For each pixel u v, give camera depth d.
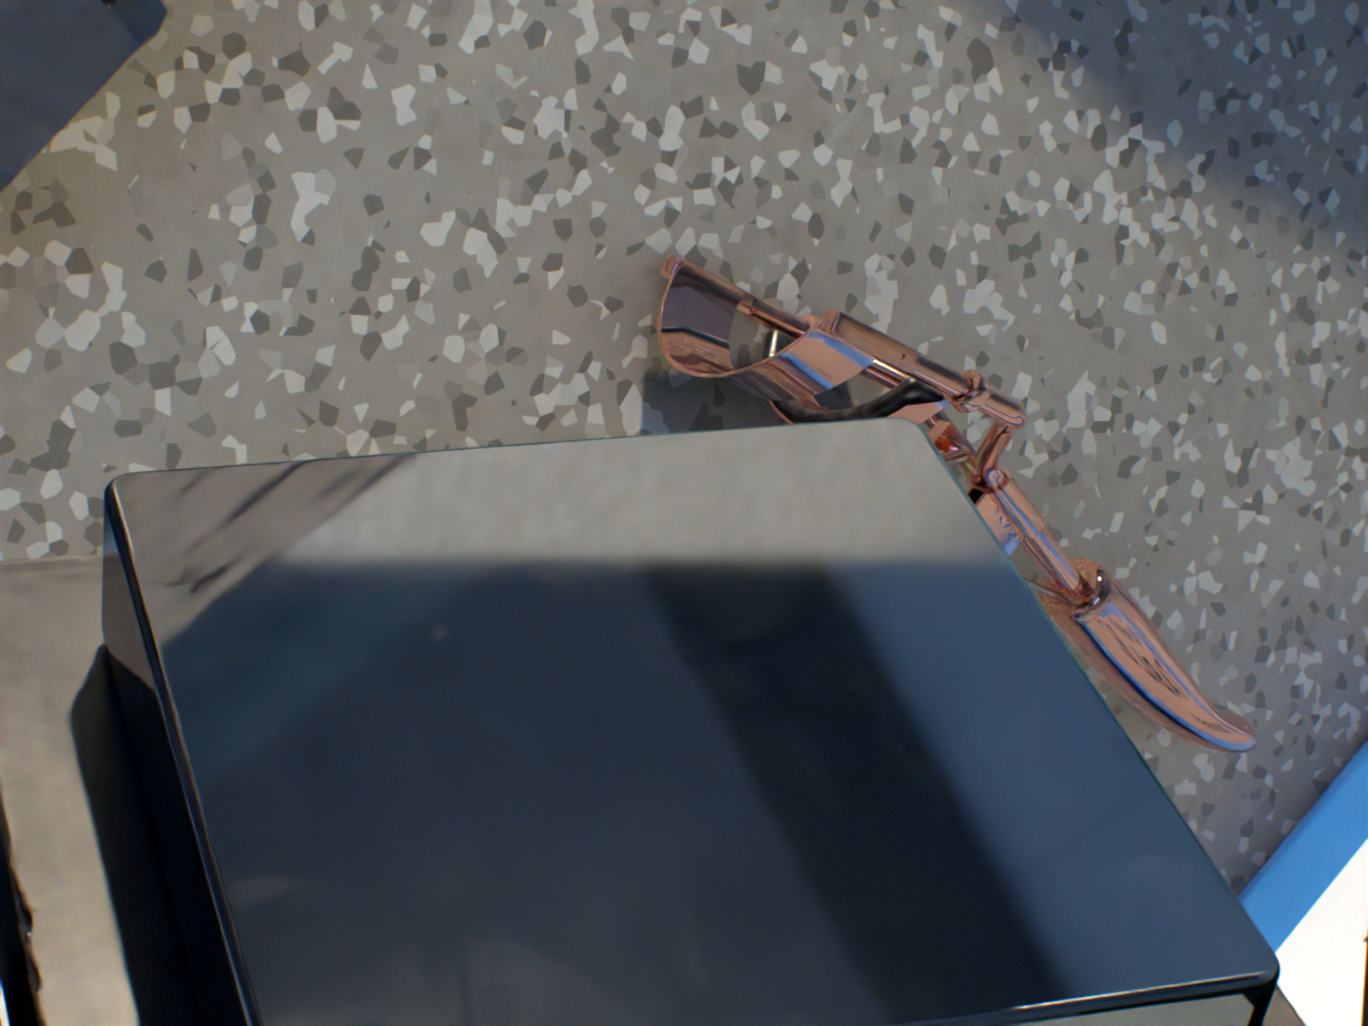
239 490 0.134
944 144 0.338
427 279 0.301
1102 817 0.122
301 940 0.110
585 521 0.135
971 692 0.128
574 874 0.115
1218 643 0.376
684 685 0.126
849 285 0.333
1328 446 0.383
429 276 0.301
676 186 0.317
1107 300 0.357
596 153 0.311
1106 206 0.354
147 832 0.128
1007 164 0.344
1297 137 0.372
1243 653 0.379
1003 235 0.345
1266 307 0.373
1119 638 0.343
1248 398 0.373
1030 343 0.350
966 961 0.114
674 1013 0.109
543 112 0.306
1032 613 0.133
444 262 0.302
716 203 0.321
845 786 0.121
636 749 0.122
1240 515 0.375
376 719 0.121
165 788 0.121
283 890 0.112
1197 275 0.365
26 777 0.130
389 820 0.116
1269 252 0.372
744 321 0.325
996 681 0.129
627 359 0.317
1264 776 0.384
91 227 0.279
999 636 0.132
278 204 0.290
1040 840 0.120
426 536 0.132
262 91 0.287
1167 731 0.372
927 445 0.144
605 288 0.314
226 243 0.287
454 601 0.129
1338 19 0.373
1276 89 0.368
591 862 0.116
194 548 0.129
